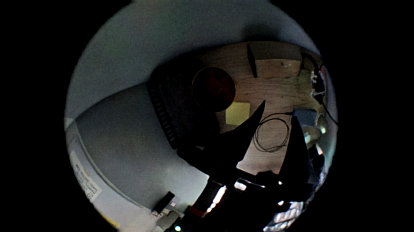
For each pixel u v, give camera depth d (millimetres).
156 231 186
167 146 505
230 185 54
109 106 222
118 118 265
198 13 53
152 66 219
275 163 265
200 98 186
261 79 188
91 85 65
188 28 91
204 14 57
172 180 502
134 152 321
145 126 389
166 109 416
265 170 306
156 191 375
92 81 60
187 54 225
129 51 84
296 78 119
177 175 548
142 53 118
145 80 340
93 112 148
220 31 113
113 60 72
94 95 109
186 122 390
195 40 144
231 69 217
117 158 237
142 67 188
